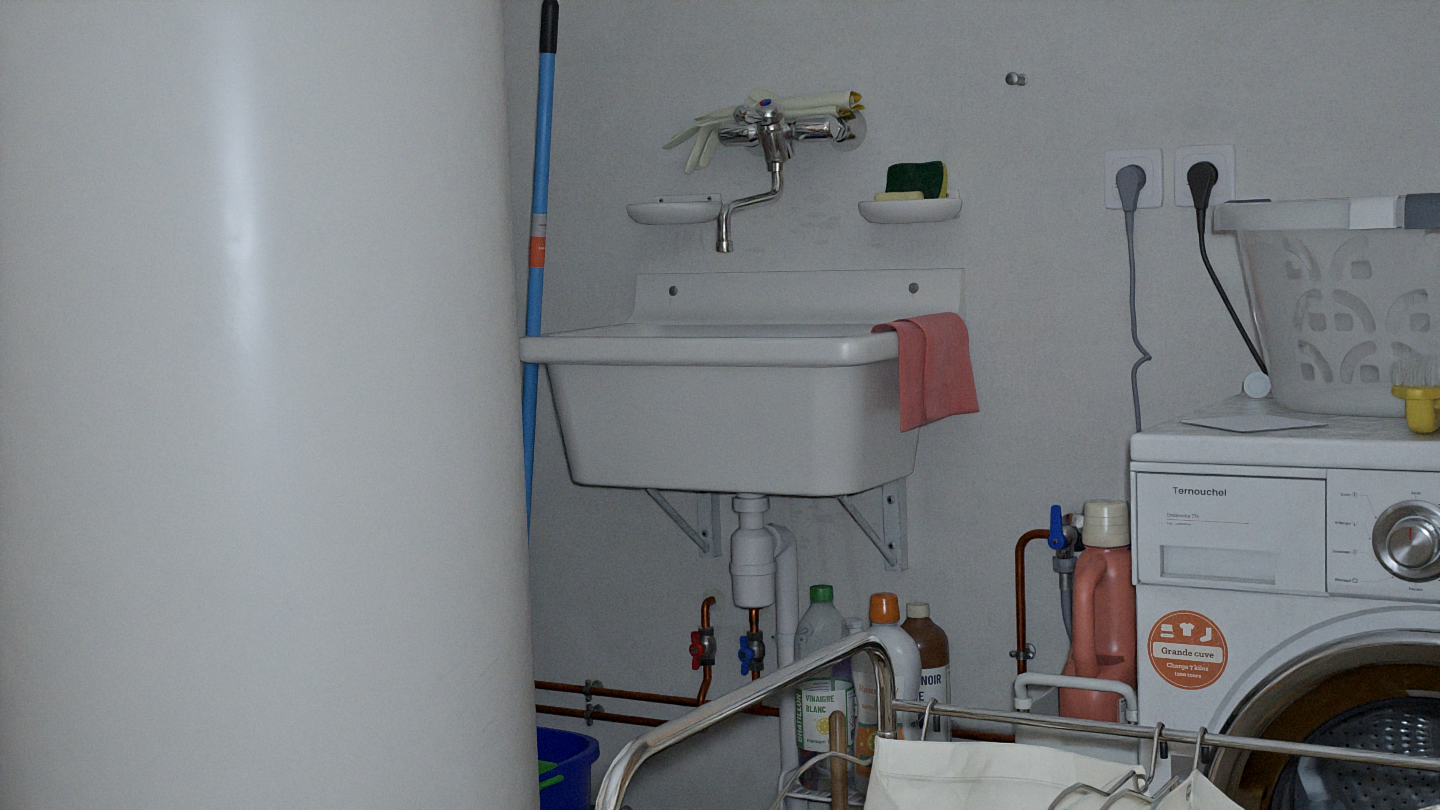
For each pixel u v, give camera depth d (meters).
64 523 1.673
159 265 1.629
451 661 1.772
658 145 3.012
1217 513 1.932
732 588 3.029
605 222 3.078
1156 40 2.592
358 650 1.704
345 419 1.683
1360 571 1.866
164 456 1.645
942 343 2.643
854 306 2.833
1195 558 1.975
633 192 3.045
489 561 1.819
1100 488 2.700
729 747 3.063
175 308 1.632
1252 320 2.566
